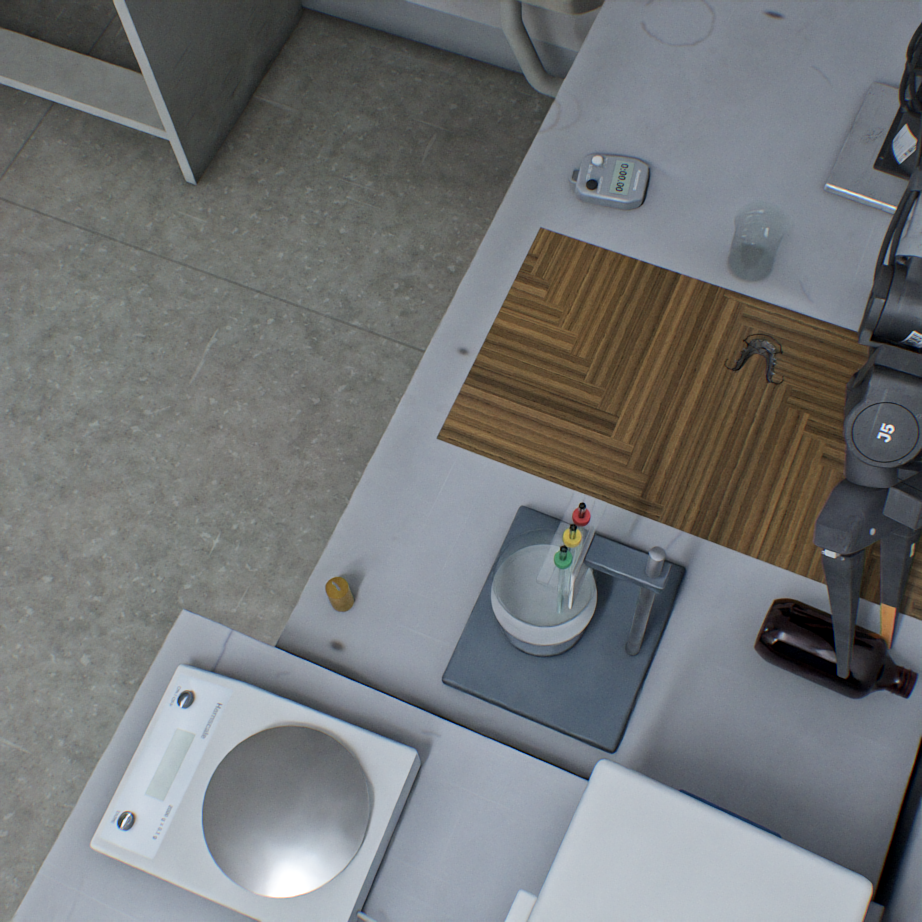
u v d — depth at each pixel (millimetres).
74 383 2164
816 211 1362
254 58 2356
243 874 999
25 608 2000
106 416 2134
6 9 2525
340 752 1034
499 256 1359
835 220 1356
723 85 1438
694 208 1371
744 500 1228
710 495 1232
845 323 1304
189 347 2181
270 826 1013
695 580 1198
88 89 2274
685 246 1352
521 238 1367
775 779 1119
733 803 1112
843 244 1343
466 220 2260
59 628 1983
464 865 1054
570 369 1297
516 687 1147
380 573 1218
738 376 1284
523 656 1158
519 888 1045
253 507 2051
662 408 1274
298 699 1120
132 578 2011
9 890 1823
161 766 1064
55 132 2390
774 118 1415
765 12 1479
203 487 2070
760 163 1391
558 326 1319
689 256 1347
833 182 1362
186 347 2181
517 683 1148
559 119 1430
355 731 1053
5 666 1962
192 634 1150
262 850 1006
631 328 1313
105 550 2034
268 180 2319
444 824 1069
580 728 1128
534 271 1348
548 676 1149
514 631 1108
